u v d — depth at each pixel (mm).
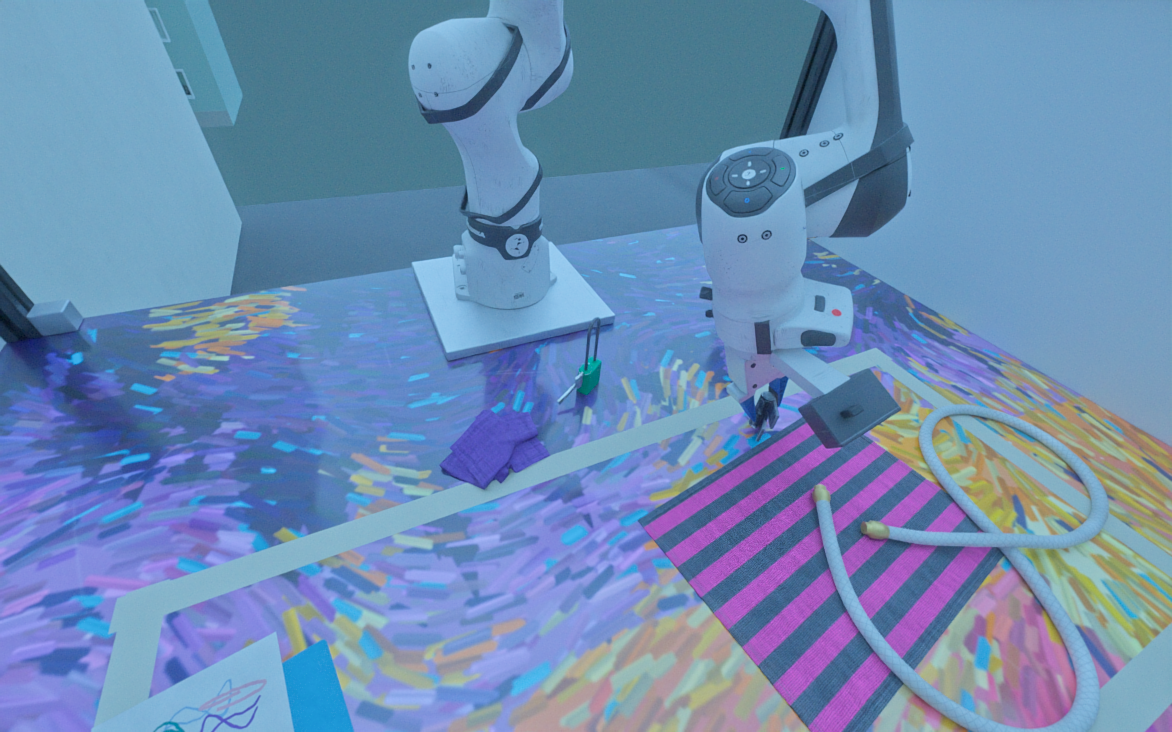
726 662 414
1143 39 594
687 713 383
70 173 1125
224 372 646
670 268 956
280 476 527
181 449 546
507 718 373
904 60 842
